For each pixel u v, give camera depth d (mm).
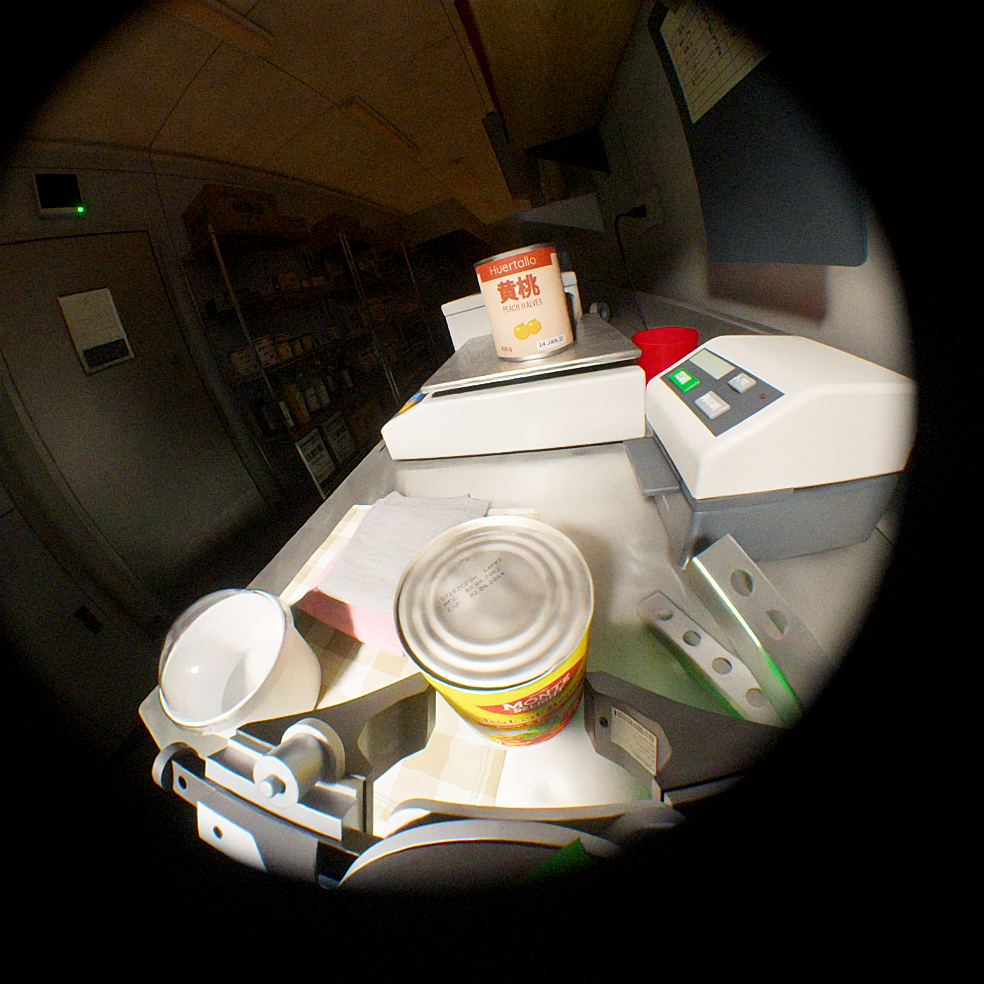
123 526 1007
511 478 311
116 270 1074
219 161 1592
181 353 1403
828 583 85
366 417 2318
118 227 1054
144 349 1214
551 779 78
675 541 153
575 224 860
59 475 795
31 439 713
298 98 1326
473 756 97
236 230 1368
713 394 132
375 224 3576
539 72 339
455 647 80
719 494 116
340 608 200
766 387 105
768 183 139
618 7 194
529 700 66
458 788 84
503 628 82
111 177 983
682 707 51
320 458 1859
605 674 87
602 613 147
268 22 748
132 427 1128
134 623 871
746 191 168
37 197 665
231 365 1693
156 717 125
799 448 90
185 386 1411
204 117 1144
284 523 1757
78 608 526
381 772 62
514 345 321
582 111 475
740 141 148
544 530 115
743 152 151
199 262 1512
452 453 372
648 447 189
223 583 1318
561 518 235
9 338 653
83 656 485
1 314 618
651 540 178
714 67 130
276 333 2050
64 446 837
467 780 87
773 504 105
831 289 129
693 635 110
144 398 1199
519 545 112
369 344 3139
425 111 1861
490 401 324
